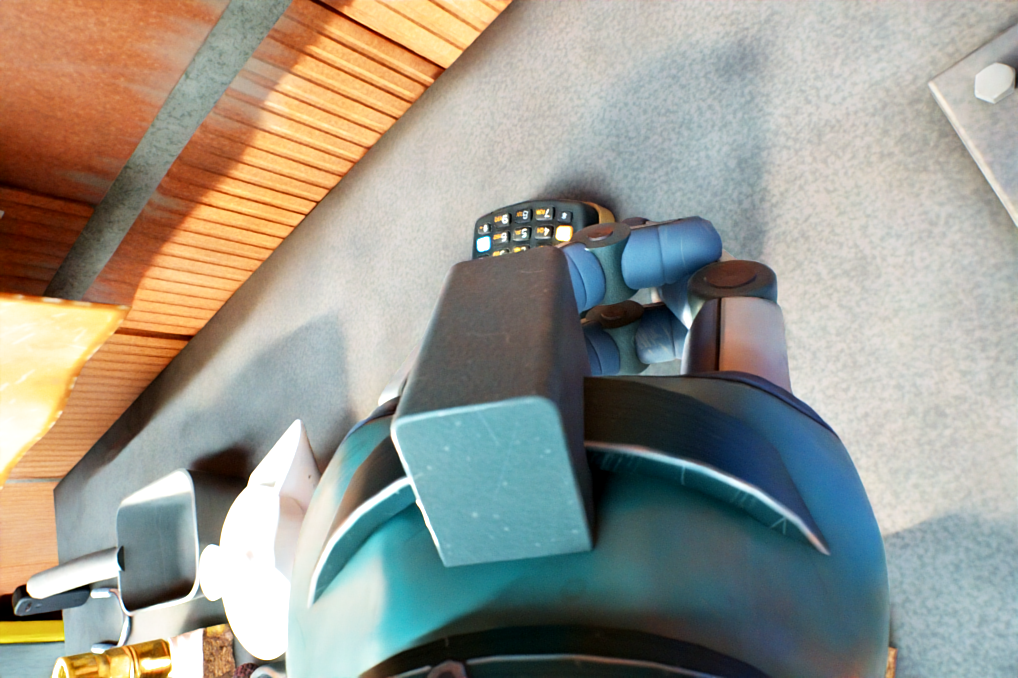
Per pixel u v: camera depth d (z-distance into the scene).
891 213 0.245
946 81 0.228
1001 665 0.215
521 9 0.367
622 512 0.068
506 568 0.065
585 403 0.075
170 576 0.542
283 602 0.360
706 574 0.065
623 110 0.321
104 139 0.377
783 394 0.095
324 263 0.464
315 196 0.475
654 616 0.060
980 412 0.224
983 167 0.220
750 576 0.068
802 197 0.266
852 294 0.252
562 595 0.062
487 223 0.332
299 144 0.427
